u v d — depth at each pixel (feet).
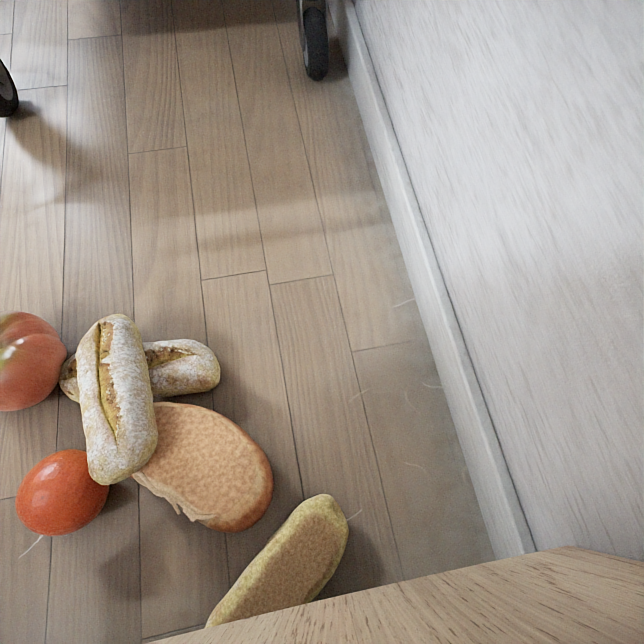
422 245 1.301
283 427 1.284
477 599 0.630
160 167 1.646
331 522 1.093
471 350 1.158
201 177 1.631
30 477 1.061
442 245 1.230
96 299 1.436
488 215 0.945
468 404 1.145
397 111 1.416
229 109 1.762
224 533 1.177
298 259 1.502
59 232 1.532
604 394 0.687
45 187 1.603
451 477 1.237
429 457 1.257
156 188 1.609
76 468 1.081
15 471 1.233
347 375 1.347
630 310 0.607
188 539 1.171
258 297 1.445
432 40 1.076
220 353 1.369
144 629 1.096
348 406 1.310
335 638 0.590
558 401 0.811
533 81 0.727
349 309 1.432
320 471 1.239
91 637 1.090
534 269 0.811
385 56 1.444
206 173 1.639
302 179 1.634
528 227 0.807
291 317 1.419
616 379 0.656
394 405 1.313
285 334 1.396
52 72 1.822
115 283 1.459
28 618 1.104
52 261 1.488
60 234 1.529
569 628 0.476
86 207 1.573
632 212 0.576
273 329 1.402
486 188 0.934
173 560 1.152
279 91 1.803
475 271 1.053
